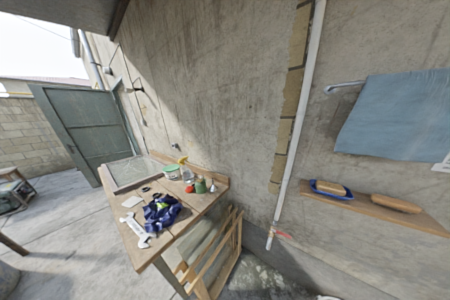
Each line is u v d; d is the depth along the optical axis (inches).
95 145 74.43
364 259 17.29
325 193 14.22
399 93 8.69
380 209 11.82
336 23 10.98
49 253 36.57
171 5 22.09
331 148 15.24
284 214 24.08
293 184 20.46
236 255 36.18
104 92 71.03
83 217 53.23
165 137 46.52
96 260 35.40
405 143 9.15
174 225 19.28
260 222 29.79
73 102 62.79
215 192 27.99
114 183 31.00
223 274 31.42
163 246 15.95
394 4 8.50
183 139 38.25
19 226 46.54
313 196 14.75
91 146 73.13
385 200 11.69
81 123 67.30
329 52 12.13
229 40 18.07
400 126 9.10
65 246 39.35
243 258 36.03
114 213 21.99
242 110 21.33
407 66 9.39
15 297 24.75
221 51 19.56
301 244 24.15
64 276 30.56
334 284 22.09
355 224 16.51
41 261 33.89
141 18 29.27
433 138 8.38
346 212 16.75
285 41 14.03
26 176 91.55
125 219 20.22
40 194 71.05
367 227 15.67
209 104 25.71
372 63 10.60
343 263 19.74
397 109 9.03
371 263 16.81
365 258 17.14
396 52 9.47
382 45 9.80
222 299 26.98
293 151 17.21
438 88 7.39
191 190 27.56
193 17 20.25
